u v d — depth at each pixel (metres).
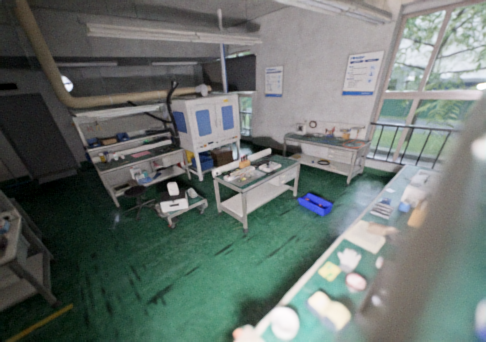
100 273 2.207
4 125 4.377
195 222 2.897
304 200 2.994
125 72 5.318
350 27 3.107
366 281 1.153
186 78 6.438
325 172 4.056
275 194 3.059
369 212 1.707
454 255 0.159
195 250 2.412
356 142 3.485
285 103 4.475
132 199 3.624
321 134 3.985
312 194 3.350
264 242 2.450
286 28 3.823
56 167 5.213
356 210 2.885
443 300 0.129
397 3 2.648
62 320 1.779
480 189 1.364
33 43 2.454
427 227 0.203
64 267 2.319
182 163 4.450
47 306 1.907
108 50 3.549
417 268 0.163
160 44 4.046
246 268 2.132
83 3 2.881
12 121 4.433
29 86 4.287
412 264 0.167
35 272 2.035
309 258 2.191
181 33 2.495
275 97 4.606
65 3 2.836
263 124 5.195
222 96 3.678
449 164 0.302
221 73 5.391
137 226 2.909
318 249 2.294
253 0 3.262
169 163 3.702
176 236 2.659
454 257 0.157
